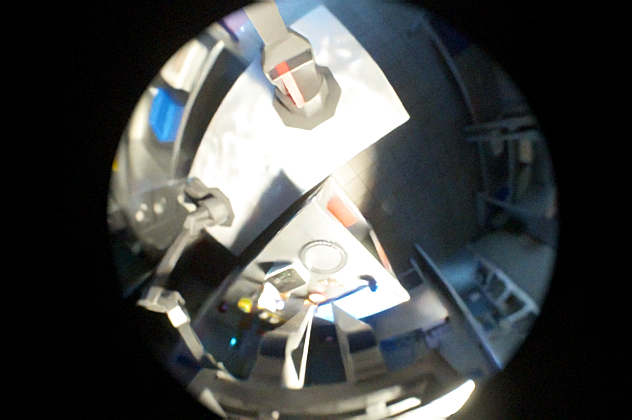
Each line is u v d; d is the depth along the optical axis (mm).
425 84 623
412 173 1026
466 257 1631
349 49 184
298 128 293
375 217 1267
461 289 2316
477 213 1188
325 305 464
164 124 357
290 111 252
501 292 1200
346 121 290
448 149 874
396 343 1219
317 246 314
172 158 479
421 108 735
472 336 594
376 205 1201
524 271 591
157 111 299
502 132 540
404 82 645
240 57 348
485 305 1872
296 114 270
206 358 112
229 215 434
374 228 1333
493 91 395
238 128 287
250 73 206
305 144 323
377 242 890
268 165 351
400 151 940
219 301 669
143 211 413
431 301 966
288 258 342
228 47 257
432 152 911
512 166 466
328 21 139
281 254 335
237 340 575
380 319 1213
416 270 1422
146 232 498
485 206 990
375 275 373
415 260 1600
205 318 922
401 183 1081
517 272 657
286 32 76
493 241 1101
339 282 393
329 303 455
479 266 1572
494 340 1174
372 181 1088
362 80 230
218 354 759
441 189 1077
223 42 220
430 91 647
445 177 1011
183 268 1522
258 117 277
